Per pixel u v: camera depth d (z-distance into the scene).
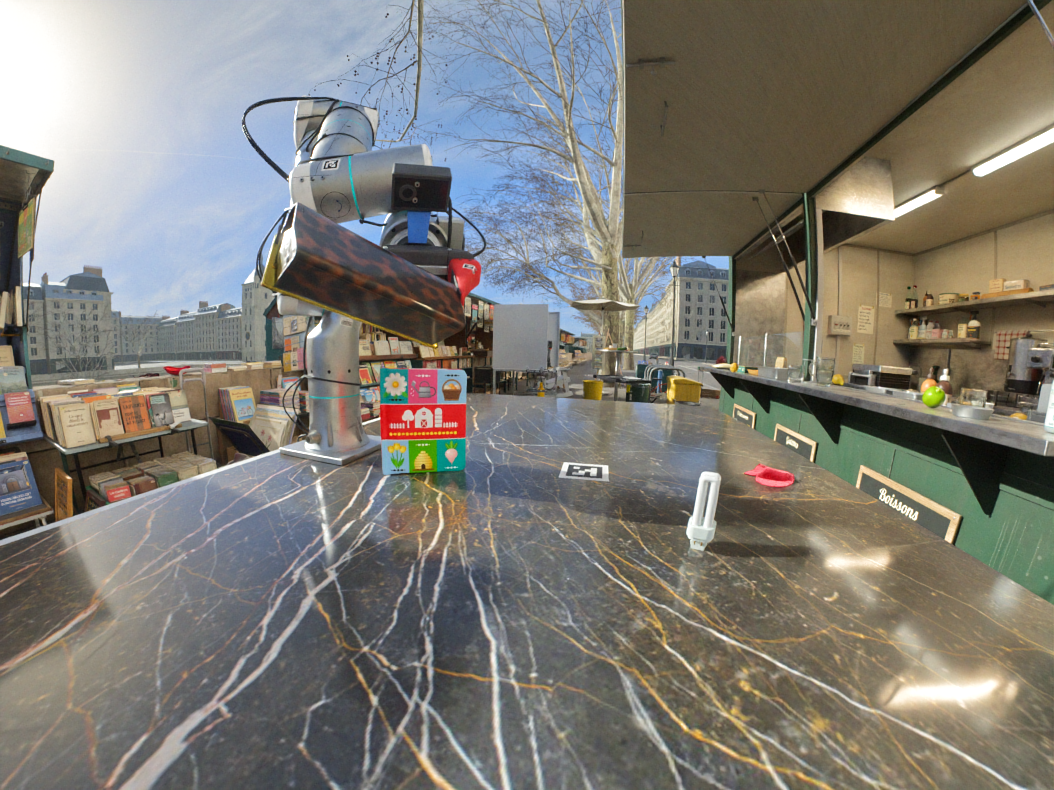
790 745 0.148
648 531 0.464
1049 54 0.496
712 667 0.225
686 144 1.318
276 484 0.551
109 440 1.155
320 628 0.254
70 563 0.237
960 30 0.452
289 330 2.986
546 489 0.619
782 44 0.682
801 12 0.563
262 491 0.515
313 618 0.264
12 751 0.081
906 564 0.307
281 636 0.235
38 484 1.138
